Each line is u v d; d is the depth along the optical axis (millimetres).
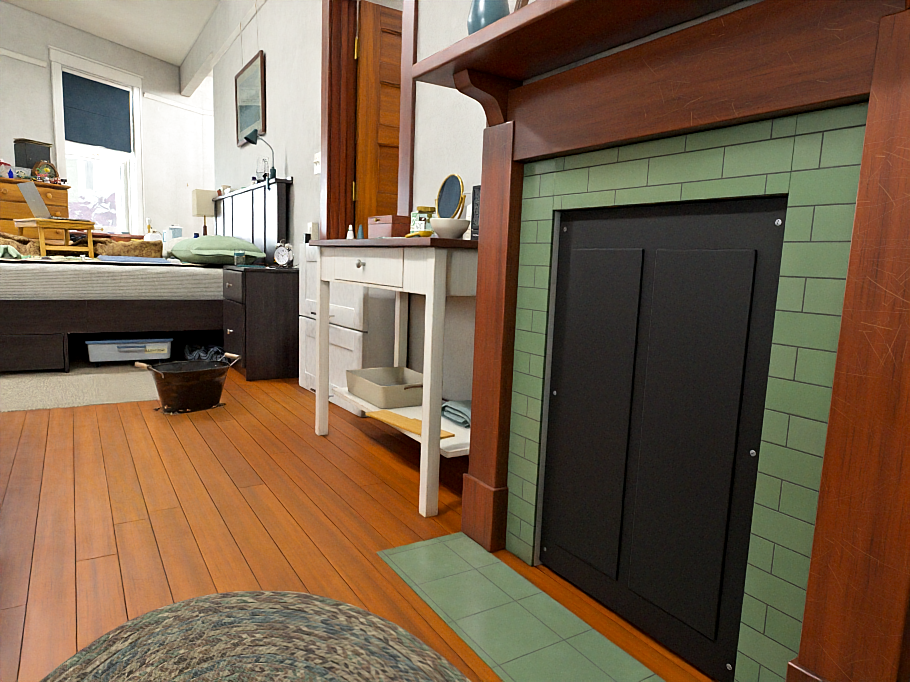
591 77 1166
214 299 3761
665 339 1101
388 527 1619
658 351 1116
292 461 2104
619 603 1231
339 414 2754
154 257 4246
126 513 1640
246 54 4738
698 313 1041
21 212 5425
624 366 1186
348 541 1530
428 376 1641
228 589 1291
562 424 1345
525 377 1427
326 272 2280
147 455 2106
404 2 2496
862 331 778
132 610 1202
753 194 934
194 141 7737
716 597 1034
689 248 1058
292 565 1401
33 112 5960
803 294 876
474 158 2150
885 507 764
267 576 1349
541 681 1039
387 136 3414
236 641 1111
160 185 7343
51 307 3308
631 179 1134
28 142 5620
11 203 5344
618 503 1214
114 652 1068
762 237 945
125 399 2849
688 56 984
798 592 900
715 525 1030
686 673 1081
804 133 866
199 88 7732
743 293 969
